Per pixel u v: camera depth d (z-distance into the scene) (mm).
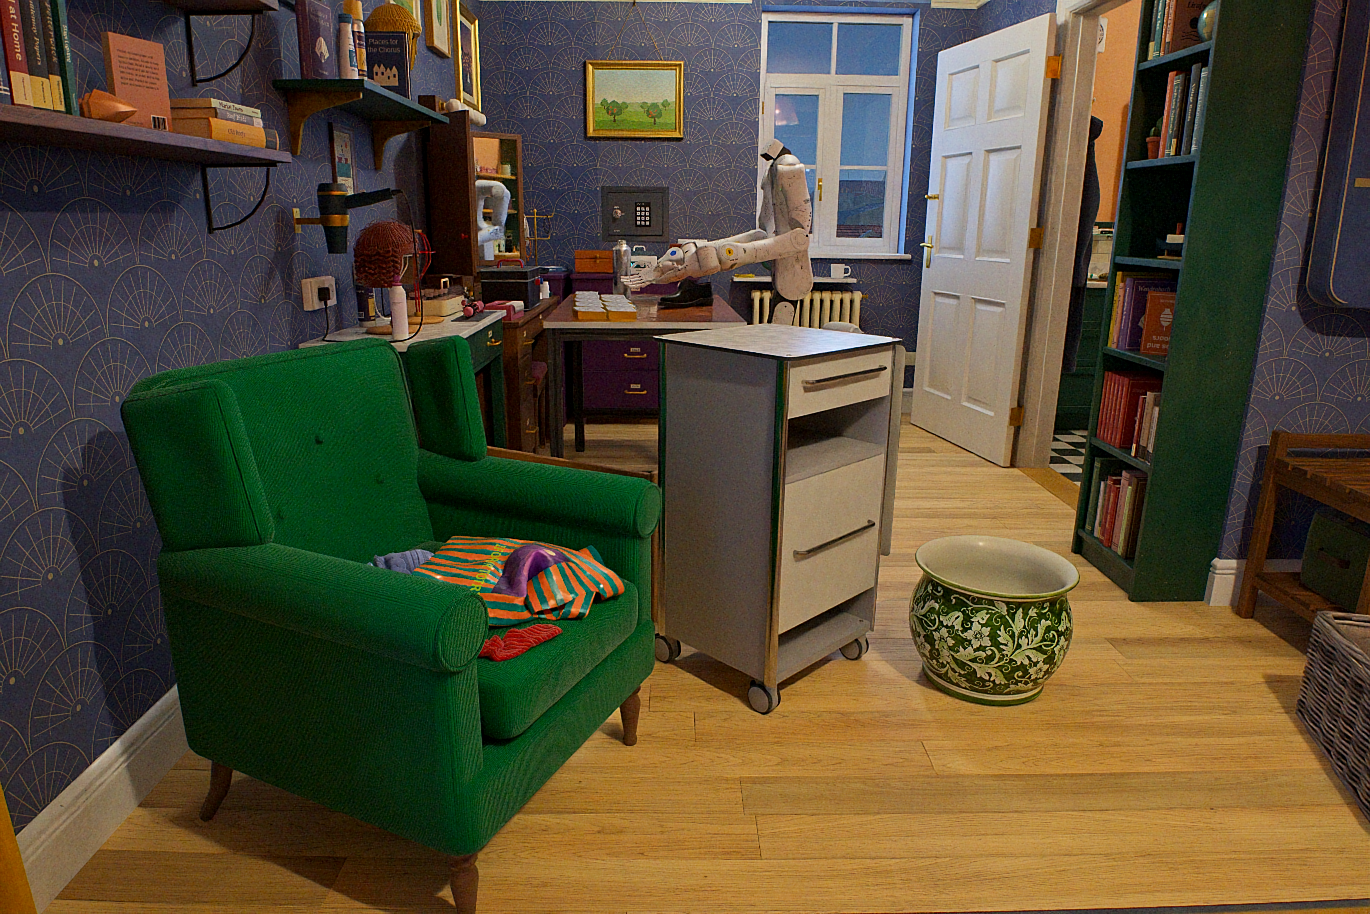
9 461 1367
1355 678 1762
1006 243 4020
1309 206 2333
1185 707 2077
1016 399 4059
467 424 1874
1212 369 2472
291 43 2388
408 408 1940
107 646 1618
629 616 1683
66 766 1498
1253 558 2505
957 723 2012
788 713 2051
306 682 1356
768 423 1862
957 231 4437
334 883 1496
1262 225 2362
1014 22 4225
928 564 2227
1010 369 4035
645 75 4818
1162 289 2714
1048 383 4031
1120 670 2256
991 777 1812
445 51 3899
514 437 3564
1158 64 2517
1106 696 2129
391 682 1268
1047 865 1557
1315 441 2410
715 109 4881
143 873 1502
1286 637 2434
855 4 4739
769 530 1917
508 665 1376
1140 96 2653
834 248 5252
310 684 1353
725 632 2083
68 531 1510
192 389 1326
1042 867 1552
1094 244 5099
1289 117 2284
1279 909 1435
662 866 1553
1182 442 2531
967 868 1551
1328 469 2282
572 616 1529
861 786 1783
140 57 1544
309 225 2539
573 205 5015
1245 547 2608
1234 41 2231
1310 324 2423
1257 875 1523
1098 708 2075
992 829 1653
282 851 1569
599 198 5006
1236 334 2445
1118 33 4790
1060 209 3828
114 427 1640
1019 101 3853
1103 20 4737
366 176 3012
